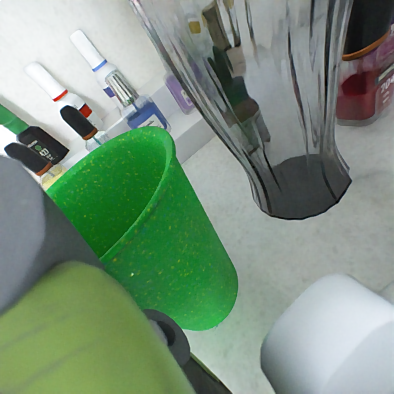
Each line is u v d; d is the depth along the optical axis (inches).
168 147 3.51
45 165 9.80
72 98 11.09
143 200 5.69
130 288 3.13
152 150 4.60
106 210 5.46
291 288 5.35
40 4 11.02
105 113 13.47
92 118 11.74
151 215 2.86
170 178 3.02
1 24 10.93
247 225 7.00
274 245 6.18
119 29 12.13
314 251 5.60
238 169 8.82
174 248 3.35
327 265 5.29
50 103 12.31
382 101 6.83
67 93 11.12
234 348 5.18
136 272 3.01
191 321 4.72
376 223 5.37
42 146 11.29
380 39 6.03
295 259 5.70
